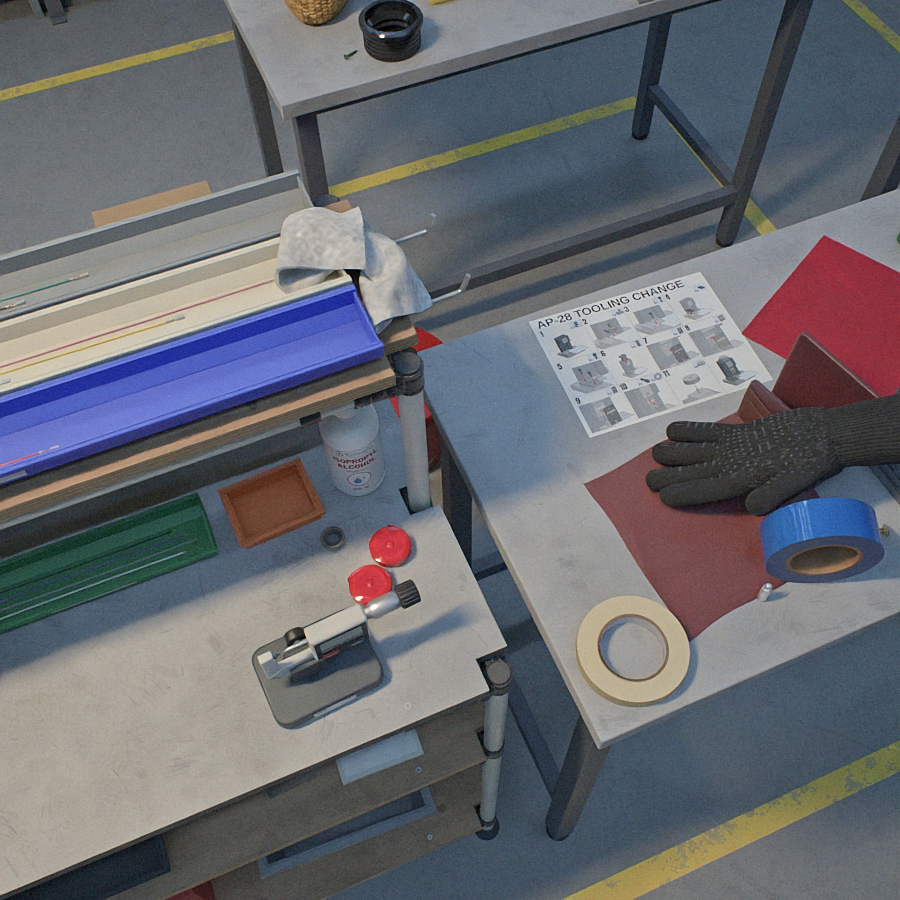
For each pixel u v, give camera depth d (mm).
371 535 1187
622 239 2432
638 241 2649
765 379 1340
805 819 1834
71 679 1096
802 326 1388
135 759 1046
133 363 930
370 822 1712
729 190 2465
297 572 1162
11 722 1070
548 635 1146
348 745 1050
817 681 1977
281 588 1151
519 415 1316
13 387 912
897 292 1419
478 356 1371
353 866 1678
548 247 2370
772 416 1186
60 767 1043
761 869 1788
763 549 1133
